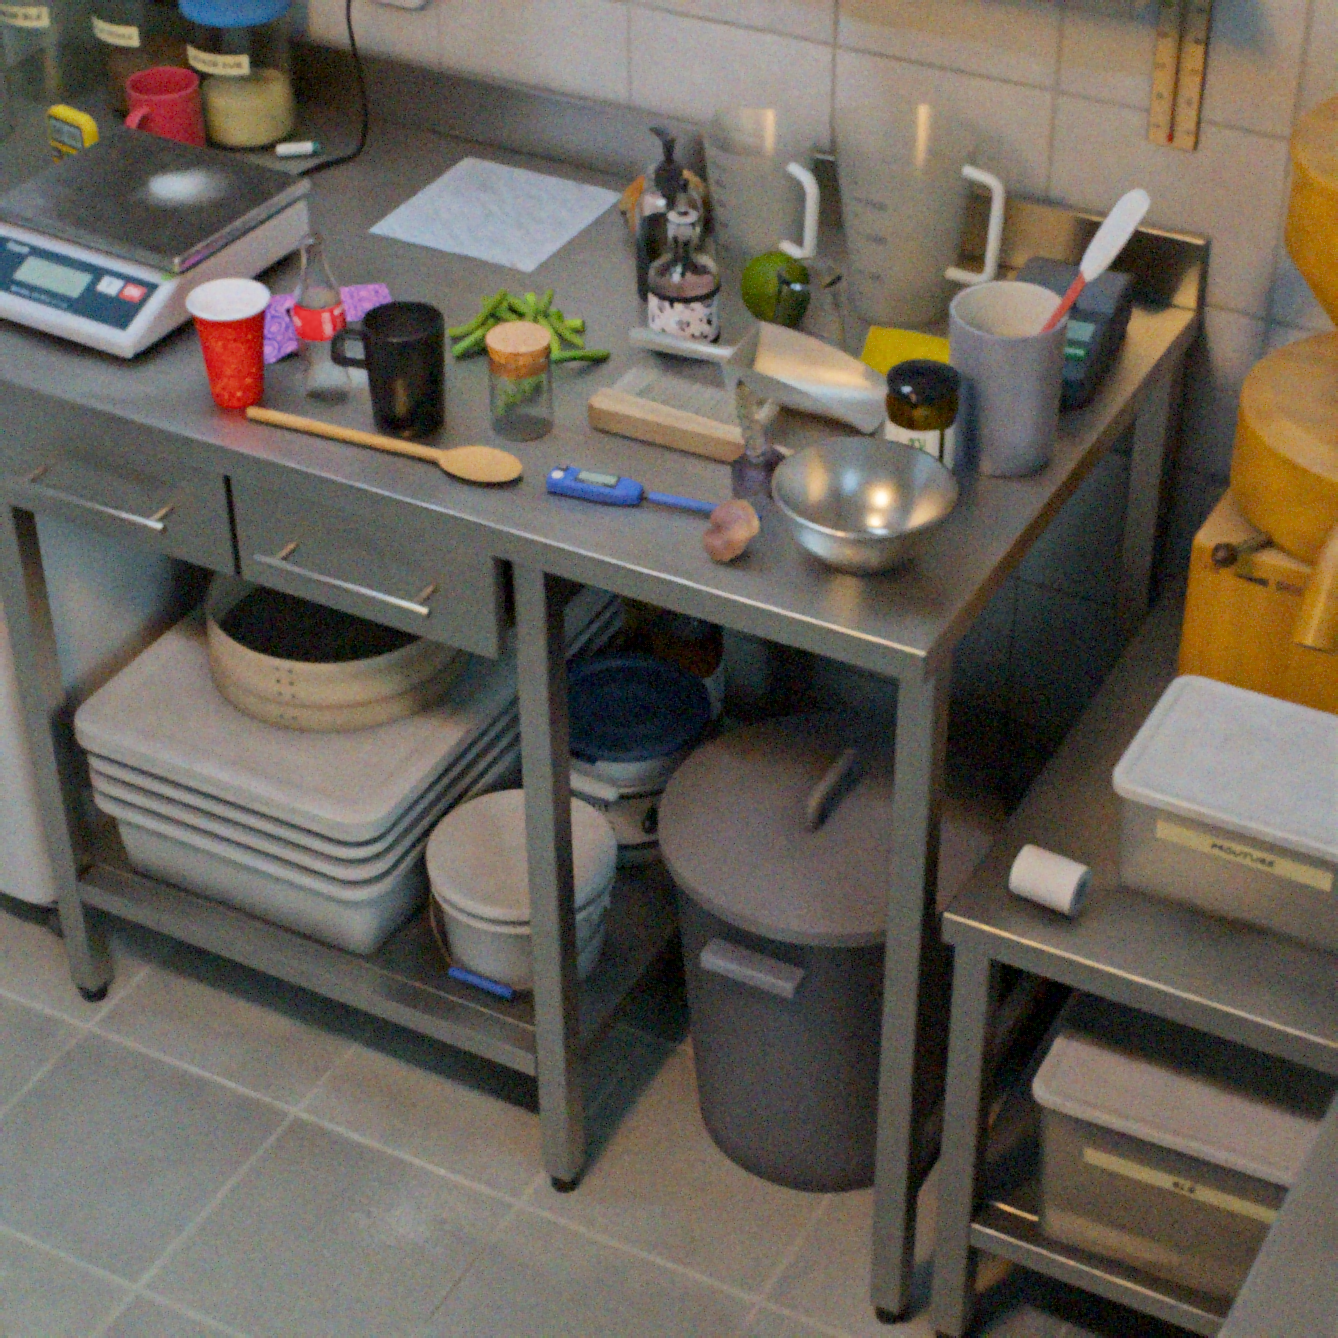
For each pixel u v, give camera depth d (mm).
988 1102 2710
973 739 3331
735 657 3450
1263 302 2832
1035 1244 2752
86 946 3279
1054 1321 2929
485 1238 3031
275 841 3039
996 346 2517
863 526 2525
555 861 2793
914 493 2510
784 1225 3042
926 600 2436
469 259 2966
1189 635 2648
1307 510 2514
